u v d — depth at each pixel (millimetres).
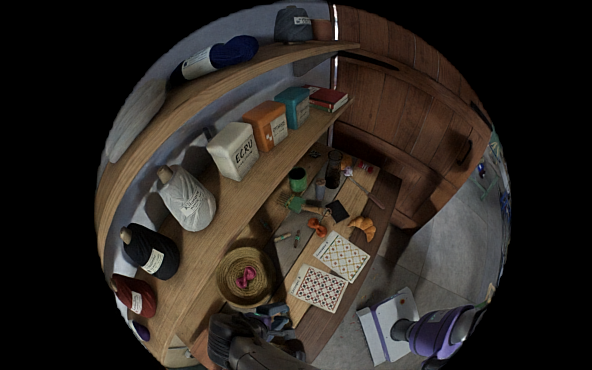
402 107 772
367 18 344
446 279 1299
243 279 693
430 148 832
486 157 1207
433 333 458
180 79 210
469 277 1231
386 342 929
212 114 423
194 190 322
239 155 416
